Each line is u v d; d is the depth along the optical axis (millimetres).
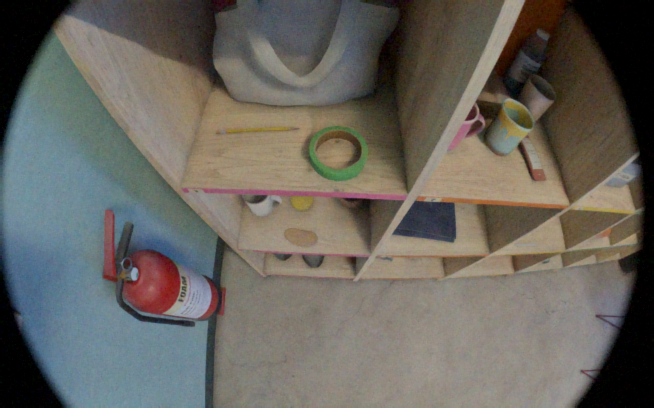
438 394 1063
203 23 462
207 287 755
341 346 1178
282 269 1218
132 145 604
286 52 416
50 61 274
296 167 487
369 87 518
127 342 554
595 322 1101
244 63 433
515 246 832
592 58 314
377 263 1225
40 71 257
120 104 280
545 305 1194
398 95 526
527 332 1145
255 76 457
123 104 286
